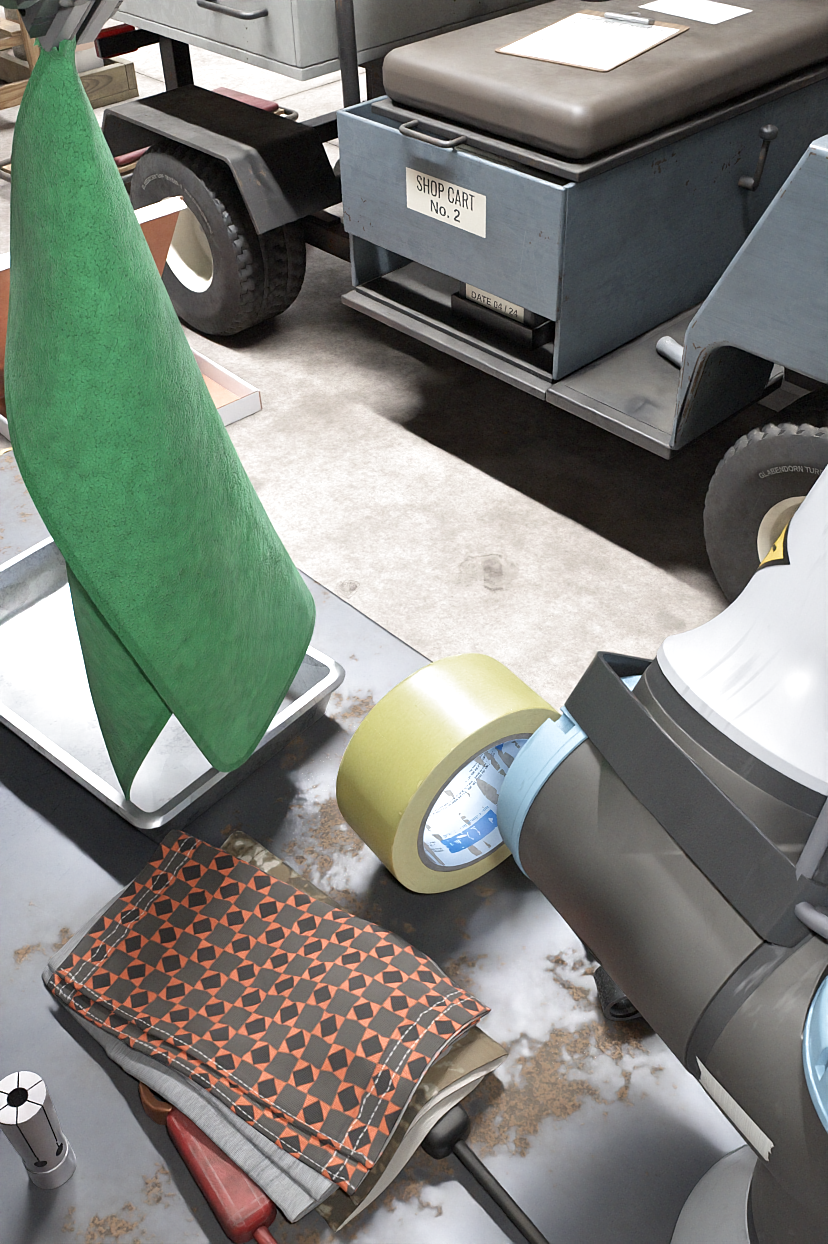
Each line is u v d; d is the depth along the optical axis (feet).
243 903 1.883
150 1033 1.689
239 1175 1.547
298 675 2.278
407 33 7.716
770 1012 1.124
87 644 1.694
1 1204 1.593
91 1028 1.765
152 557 1.524
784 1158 1.111
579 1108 1.678
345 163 7.444
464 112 6.691
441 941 1.890
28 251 1.365
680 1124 1.657
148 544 1.512
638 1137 1.645
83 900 1.963
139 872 2.004
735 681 1.222
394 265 8.201
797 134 7.645
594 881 1.292
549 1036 1.763
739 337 5.766
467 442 8.358
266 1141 1.571
